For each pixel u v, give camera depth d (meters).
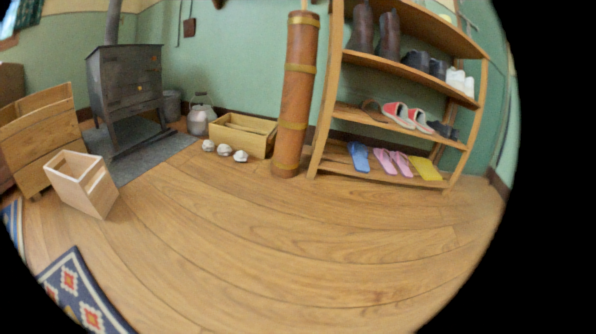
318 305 0.130
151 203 0.366
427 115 0.454
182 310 0.111
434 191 0.328
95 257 0.130
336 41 0.367
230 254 0.266
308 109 0.467
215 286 0.183
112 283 0.097
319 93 0.695
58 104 0.251
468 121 0.269
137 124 0.888
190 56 0.929
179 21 0.866
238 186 0.495
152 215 0.327
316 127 0.719
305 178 0.545
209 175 0.535
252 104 0.857
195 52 0.904
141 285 0.132
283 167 0.534
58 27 0.348
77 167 0.288
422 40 0.359
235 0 0.695
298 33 0.384
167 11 0.895
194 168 0.562
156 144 0.686
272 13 0.653
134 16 1.017
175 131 0.817
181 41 0.923
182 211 0.367
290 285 0.190
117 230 0.238
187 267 0.214
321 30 0.594
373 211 0.353
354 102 0.634
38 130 0.166
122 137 0.698
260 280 0.206
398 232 0.244
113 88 0.503
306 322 0.095
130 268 0.159
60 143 0.268
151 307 0.092
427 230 0.188
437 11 0.231
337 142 0.689
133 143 0.661
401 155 0.550
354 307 0.096
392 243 0.219
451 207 0.192
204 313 0.117
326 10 0.548
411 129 0.347
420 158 0.459
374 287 0.123
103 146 0.577
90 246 0.148
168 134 0.772
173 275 0.186
